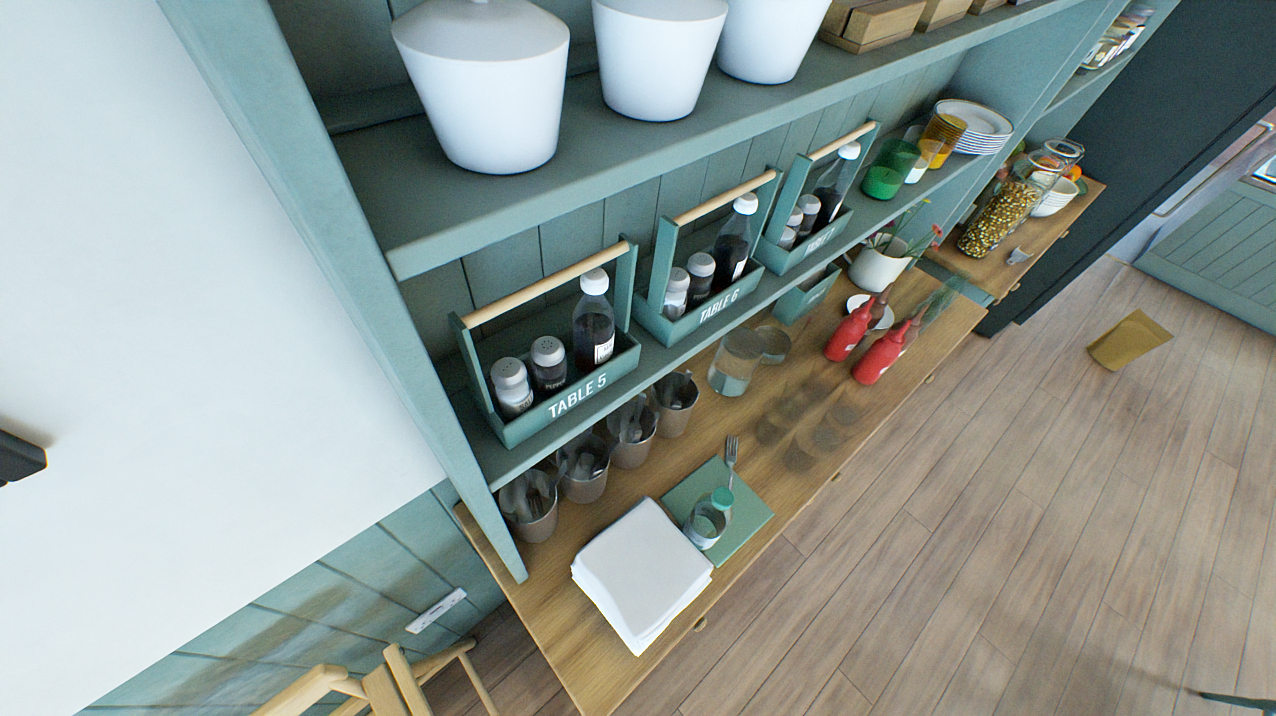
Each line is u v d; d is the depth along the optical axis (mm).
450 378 537
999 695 1505
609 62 302
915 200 870
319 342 447
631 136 312
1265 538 1928
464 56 212
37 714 518
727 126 335
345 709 795
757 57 363
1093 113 1789
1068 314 2704
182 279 338
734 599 1616
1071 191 1555
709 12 278
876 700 1469
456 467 385
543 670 1445
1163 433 2222
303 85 156
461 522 828
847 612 1620
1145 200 1811
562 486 840
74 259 292
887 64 439
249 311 384
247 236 348
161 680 624
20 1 220
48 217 273
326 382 483
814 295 1154
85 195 277
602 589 676
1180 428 2250
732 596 1621
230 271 355
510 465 478
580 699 685
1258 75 1474
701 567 705
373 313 232
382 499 690
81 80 248
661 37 275
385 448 617
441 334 524
